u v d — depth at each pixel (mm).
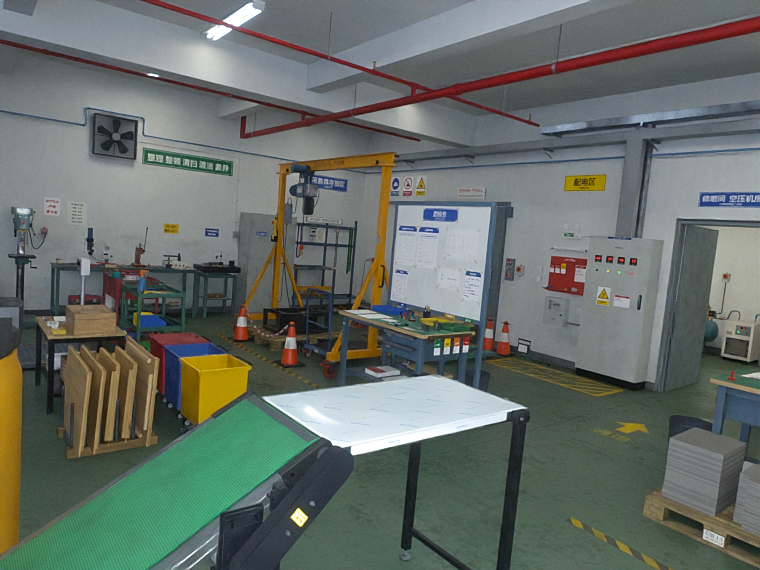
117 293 5958
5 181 7378
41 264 7761
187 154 8842
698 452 3189
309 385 5521
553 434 4674
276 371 5945
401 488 3436
